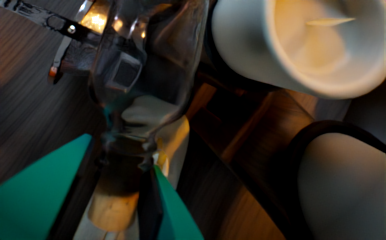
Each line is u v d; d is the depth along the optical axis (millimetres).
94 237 246
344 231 140
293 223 158
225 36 147
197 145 297
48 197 51
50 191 53
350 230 138
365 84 115
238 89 220
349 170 146
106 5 225
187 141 281
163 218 68
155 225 67
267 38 109
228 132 225
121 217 77
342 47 131
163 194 75
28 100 264
